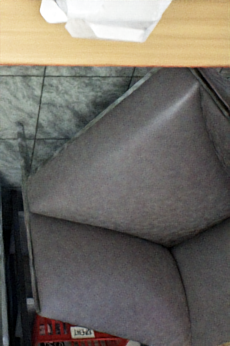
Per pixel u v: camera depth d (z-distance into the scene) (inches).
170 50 8.89
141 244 46.90
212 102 32.34
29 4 7.97
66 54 8.83
